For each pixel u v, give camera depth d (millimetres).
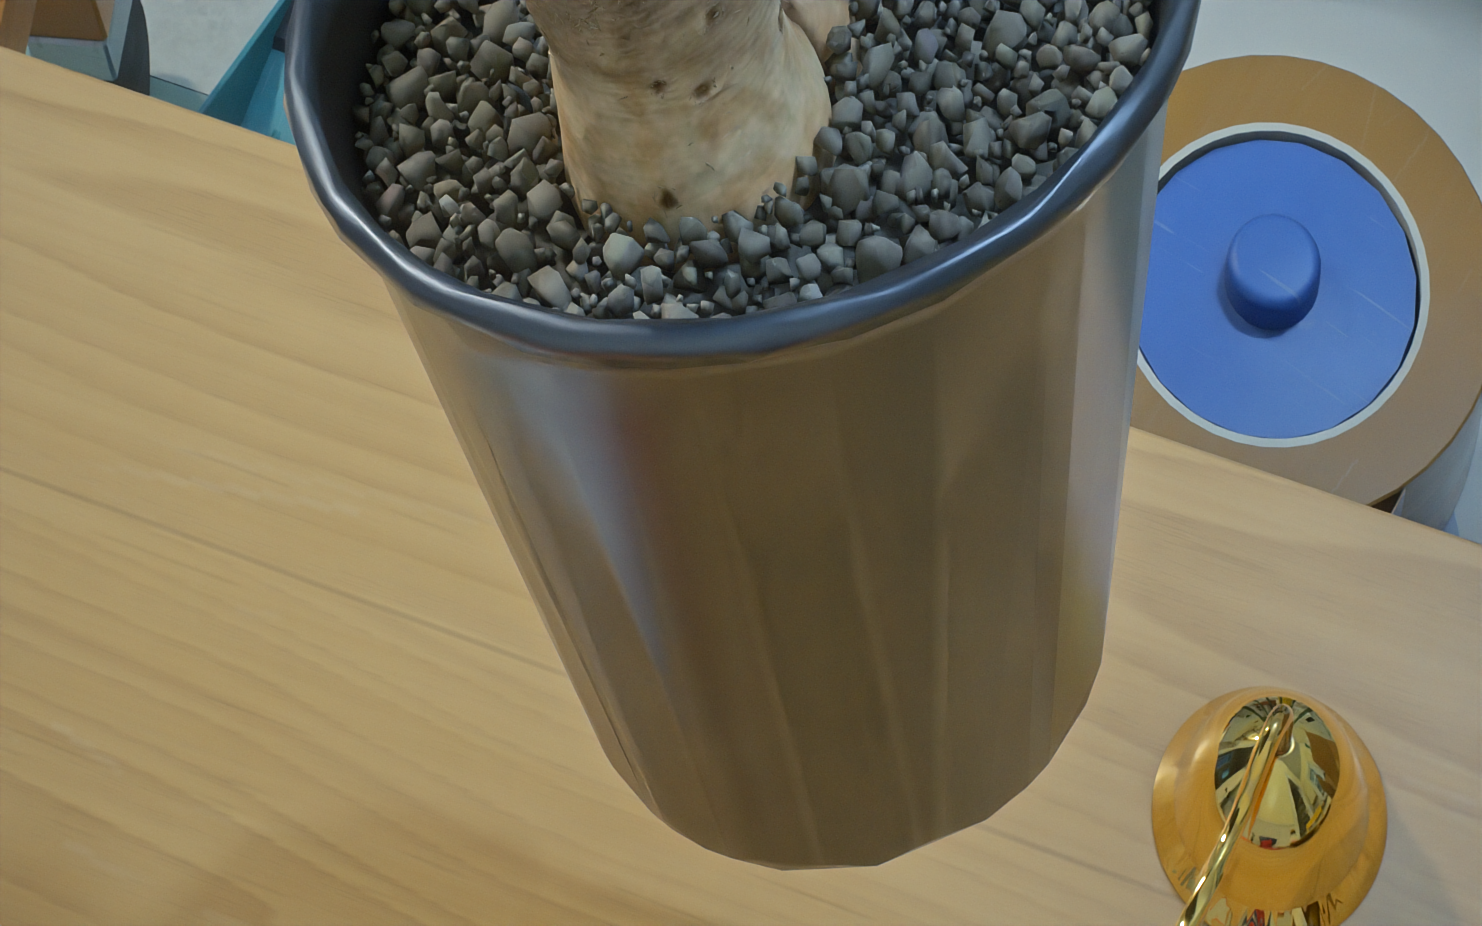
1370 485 874
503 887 606
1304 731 582
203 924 607
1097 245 430
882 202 429
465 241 438
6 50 683
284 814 614
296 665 625
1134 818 603
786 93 433
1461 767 603
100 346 654
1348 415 884
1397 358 890
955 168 434
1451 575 617
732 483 427
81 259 662
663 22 415
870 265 424
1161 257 906
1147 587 620
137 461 644
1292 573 620
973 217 436
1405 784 602
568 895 604
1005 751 482
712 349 405
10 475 645
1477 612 614
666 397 417
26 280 661
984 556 450
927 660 457
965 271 406
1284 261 890
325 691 623
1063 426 445
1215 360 892
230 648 627
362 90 462
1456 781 602
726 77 425
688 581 443
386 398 646
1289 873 584
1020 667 471
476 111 453
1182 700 611
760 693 458
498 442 443
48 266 662
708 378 414
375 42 470
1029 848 602
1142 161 434
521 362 423
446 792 613
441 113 457
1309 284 887
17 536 639
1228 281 894
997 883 600
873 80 444
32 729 624
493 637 625
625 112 426
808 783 472
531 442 436
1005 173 429
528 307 412
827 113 441
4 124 676
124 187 668
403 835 611
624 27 415
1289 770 579
